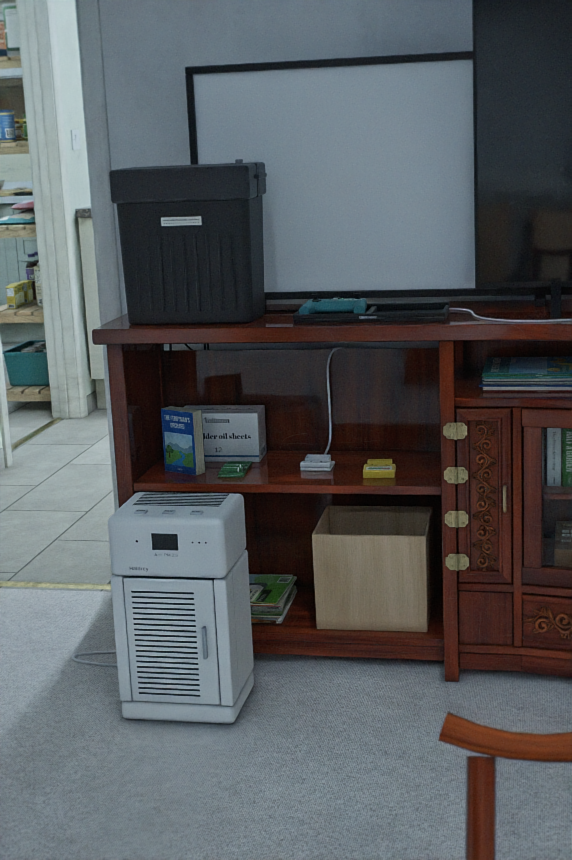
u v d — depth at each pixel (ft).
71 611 11.288
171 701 9.007
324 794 8.037
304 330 9.102
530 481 9.067
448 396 9.043
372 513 10.347
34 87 17.797
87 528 13.619
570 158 9.056
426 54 9.395
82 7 10.291
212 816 7.841
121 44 10.353
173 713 9.029
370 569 9.680
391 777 8.207
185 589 8.787
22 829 7.794
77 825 7.810
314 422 10.420
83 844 7.600
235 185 9.065
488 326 8.843
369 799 7.954
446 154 9.553
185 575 8.773
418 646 9.650
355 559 9.682
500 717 8.952
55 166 18.041
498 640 9.417
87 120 10.507
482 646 9.435
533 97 9.010
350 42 10.001
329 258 9.904
